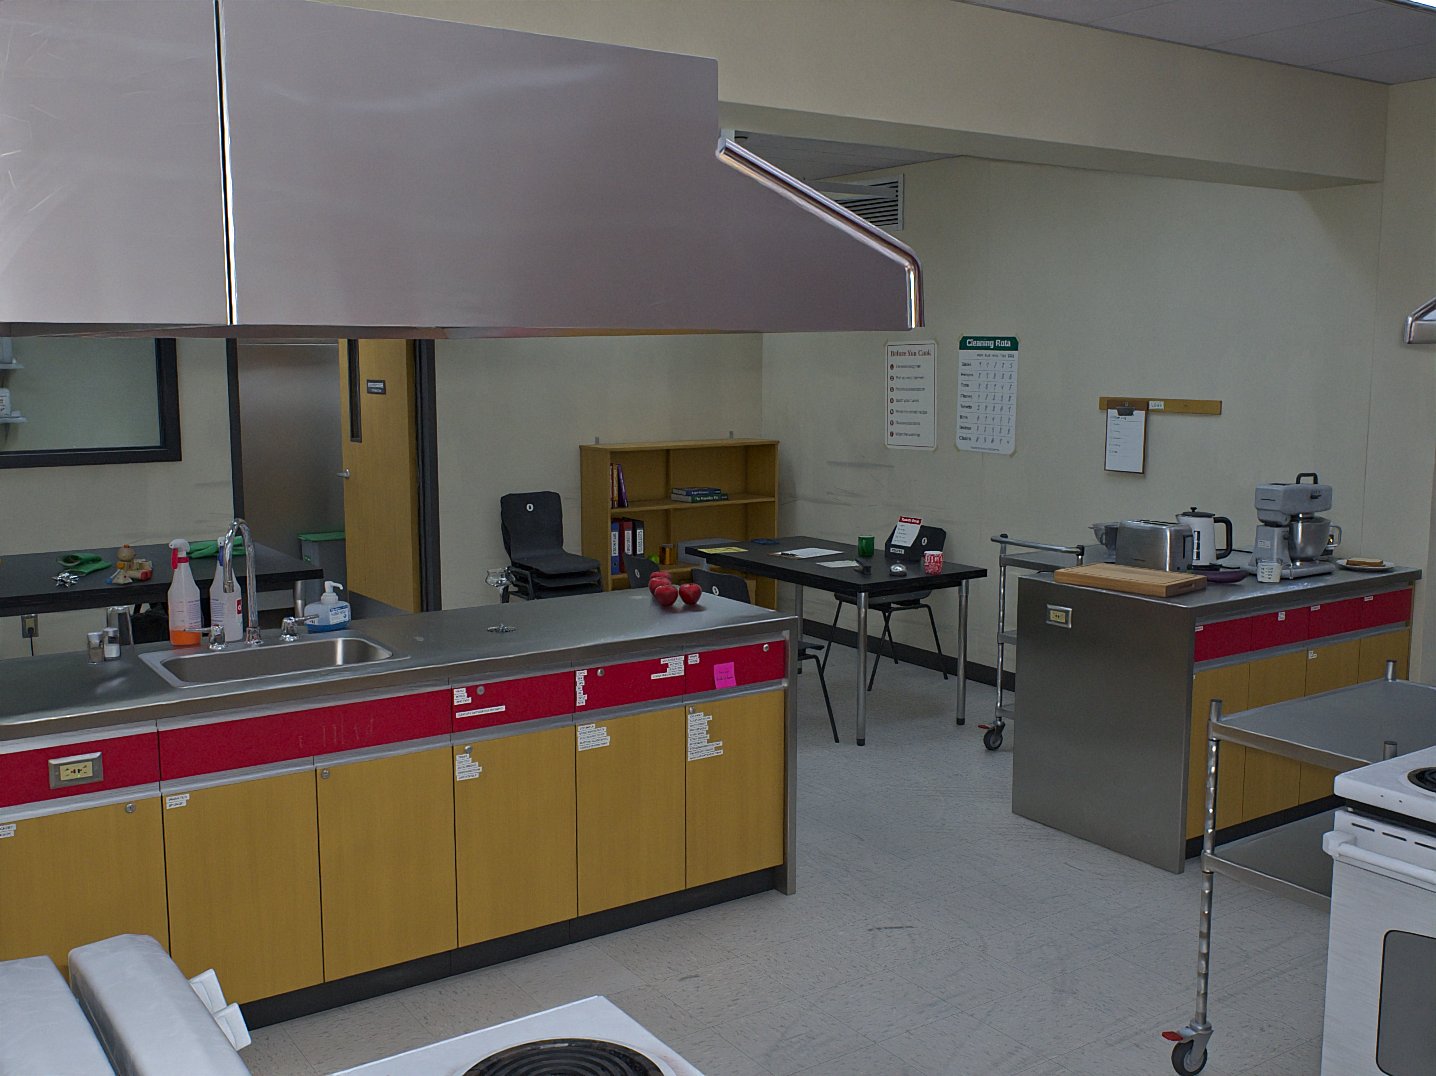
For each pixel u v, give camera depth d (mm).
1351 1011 2717
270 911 3495
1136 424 6296
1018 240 6845
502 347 7688
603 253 818
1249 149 4807
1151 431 6264
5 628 6428
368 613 8269
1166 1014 3642
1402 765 2767
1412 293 5221
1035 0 3975
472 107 763
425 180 752
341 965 3618
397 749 3659
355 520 8327
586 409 8029
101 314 669
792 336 8423
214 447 6871
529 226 790
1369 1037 2690
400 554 7813
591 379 8026
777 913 4297
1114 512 6473
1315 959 3971
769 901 4391
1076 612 4888
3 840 3127
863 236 923
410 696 3646
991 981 3833
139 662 3686
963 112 4044
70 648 6596
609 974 3877
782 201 887
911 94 3926
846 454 8077
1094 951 4025
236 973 3462
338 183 726
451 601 7680
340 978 3677
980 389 7134
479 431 7665
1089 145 4357
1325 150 5056
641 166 826
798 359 8391
